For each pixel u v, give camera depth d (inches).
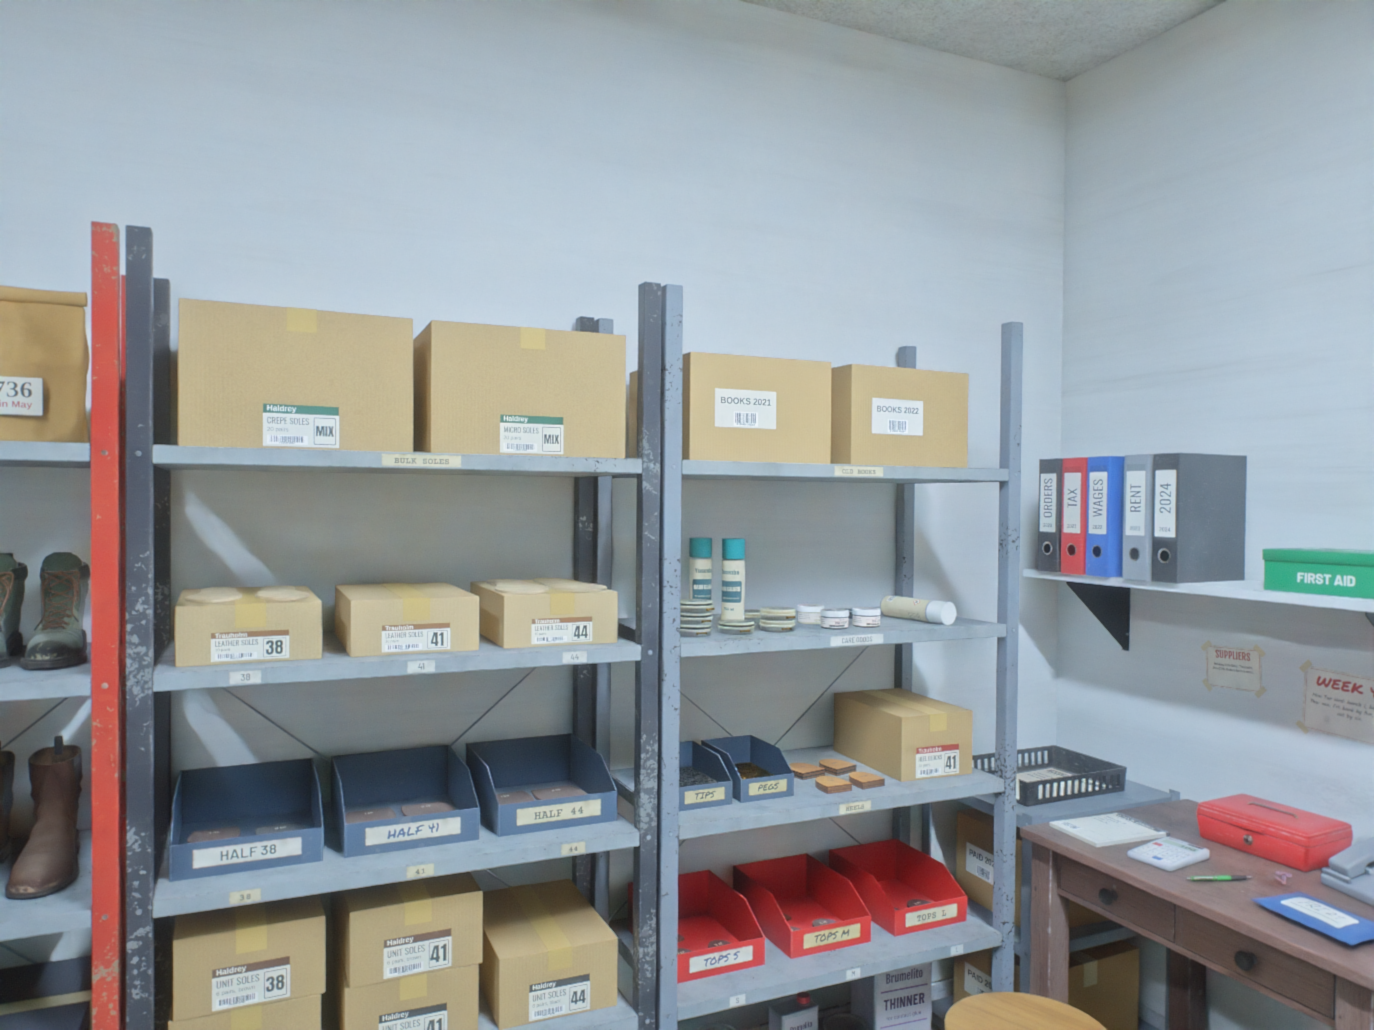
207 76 76.57
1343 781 84.82
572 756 86.56
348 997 67.66
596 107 89.88
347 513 81.53
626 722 92.29
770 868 95.32
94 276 58.64
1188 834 87.33
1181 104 99.55
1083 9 96.90
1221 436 95.45
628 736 92.40
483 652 69.91
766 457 79.80
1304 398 87.97
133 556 59.77
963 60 107.31
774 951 85.22
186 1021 63.48
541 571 88.56
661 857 74.96
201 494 76.96
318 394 65.51
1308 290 87.65
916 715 88.32
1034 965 88.31
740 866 93.93
